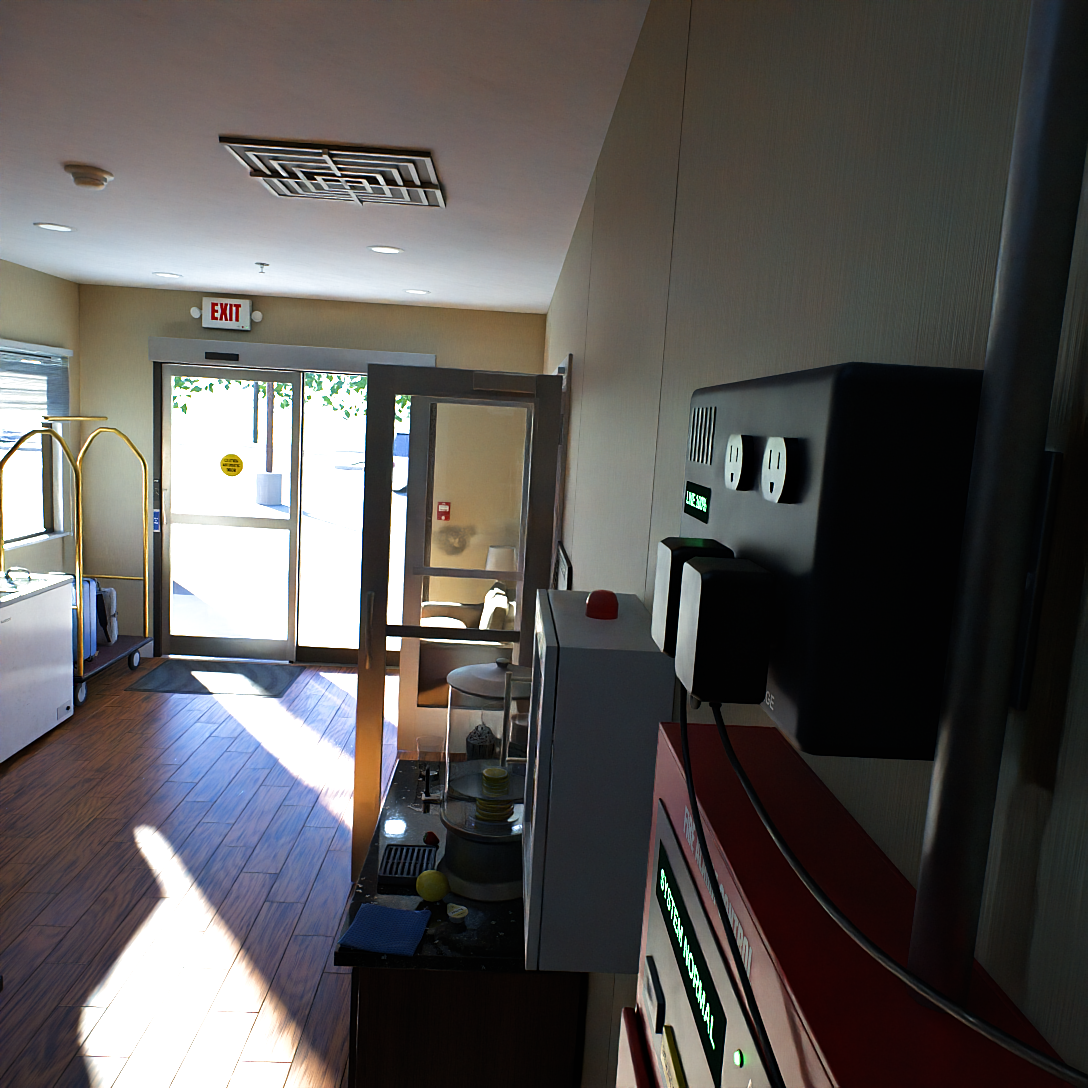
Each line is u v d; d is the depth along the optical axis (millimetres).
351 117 2231
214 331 5961
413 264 4351
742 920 399
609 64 1808
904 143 470
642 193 1497
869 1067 292
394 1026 1620
